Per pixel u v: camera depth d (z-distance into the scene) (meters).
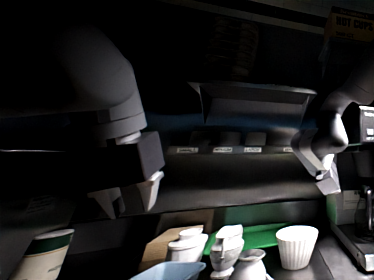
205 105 1.099
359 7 1.789
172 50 1.208
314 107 1.360
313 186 1.203
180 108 1.126
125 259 0.775
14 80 0.248
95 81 0.262
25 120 0.661
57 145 0.759
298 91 1.075
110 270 0.707
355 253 0.705
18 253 0.707
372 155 0.834
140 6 1.235
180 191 1.018
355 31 1.337
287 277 0.621
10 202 0.661
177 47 1.221
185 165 1.054
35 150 0.699
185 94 1.154
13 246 0.690
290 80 1.369
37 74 0.252
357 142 0.786
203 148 0.891
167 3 1.283
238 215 1.023
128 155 0.360
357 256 0.685
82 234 0.865
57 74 0.254
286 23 1.505
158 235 0.922
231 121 1.179
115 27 1.125
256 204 1.060
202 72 1.002
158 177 0.400
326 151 0.525
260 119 1.231
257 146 0.956
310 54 1.482
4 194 0.643
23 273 0.571
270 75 1.337
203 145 0.895
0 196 0.636
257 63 1.337
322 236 0.916
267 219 1.053
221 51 1.052
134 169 0.366
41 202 0.742
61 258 0.616
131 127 0.362
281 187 1.151
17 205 0.679
